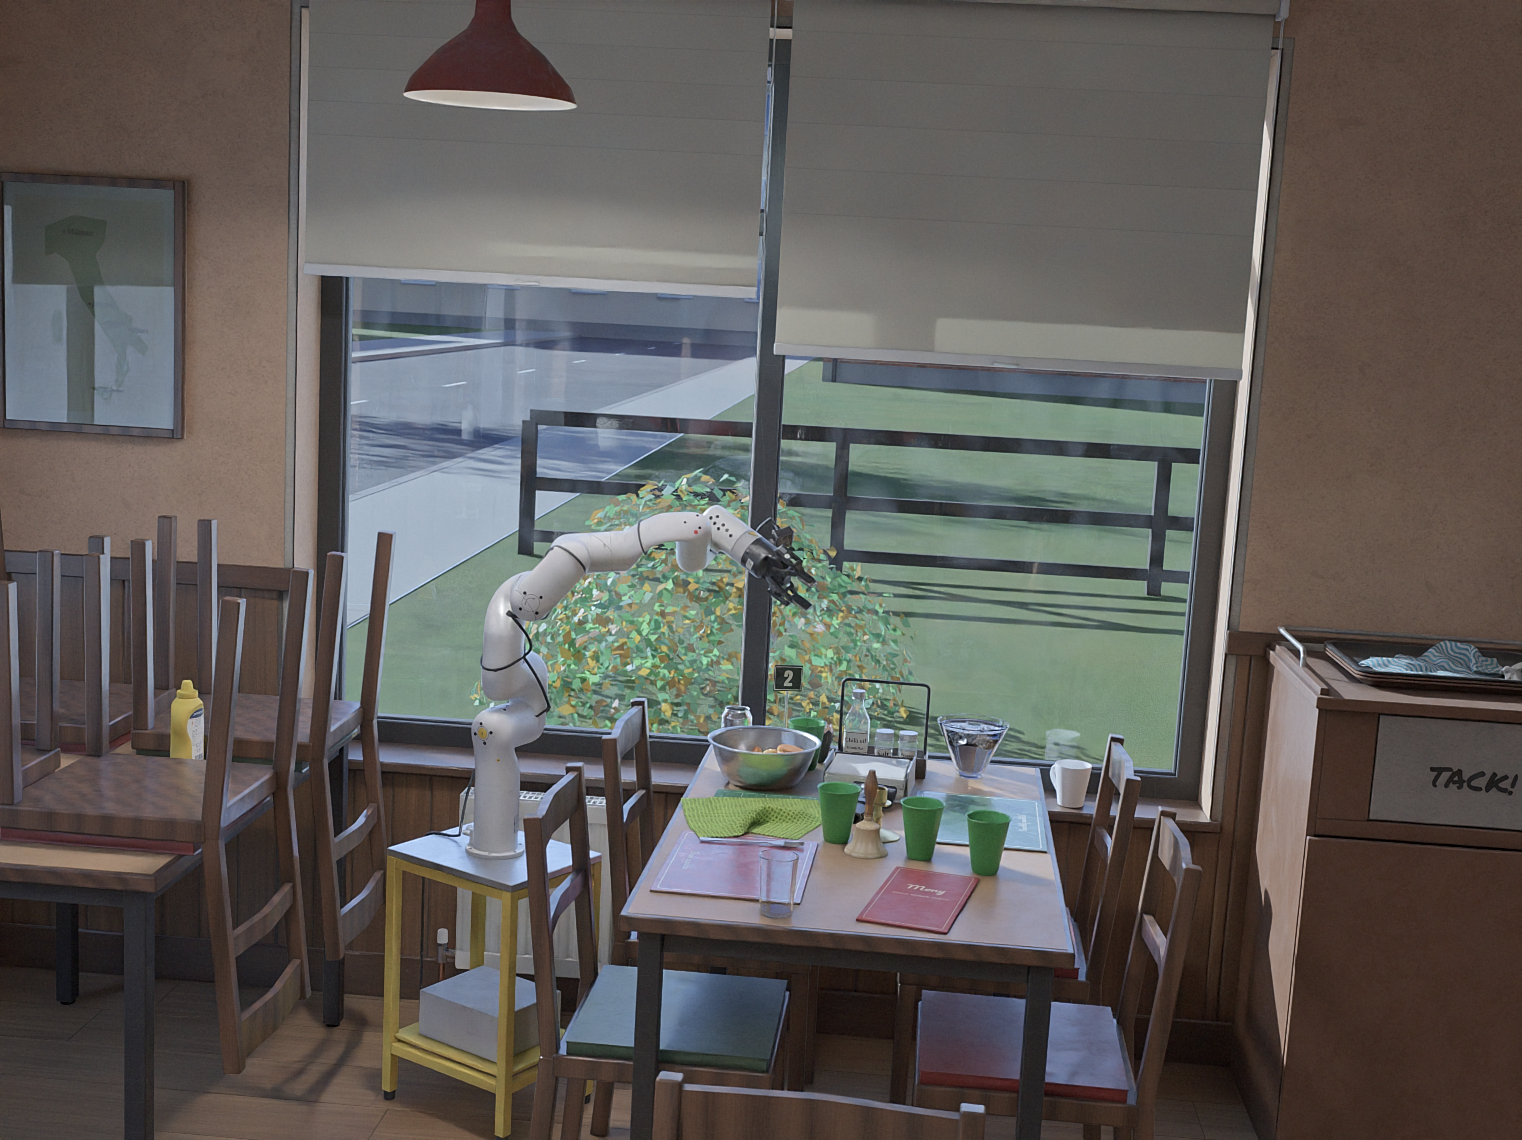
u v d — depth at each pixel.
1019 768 4.123
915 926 3.032
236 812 3.339
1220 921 4.335
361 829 3.977
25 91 4.274
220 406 4.349
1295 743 3.885
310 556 4.501
